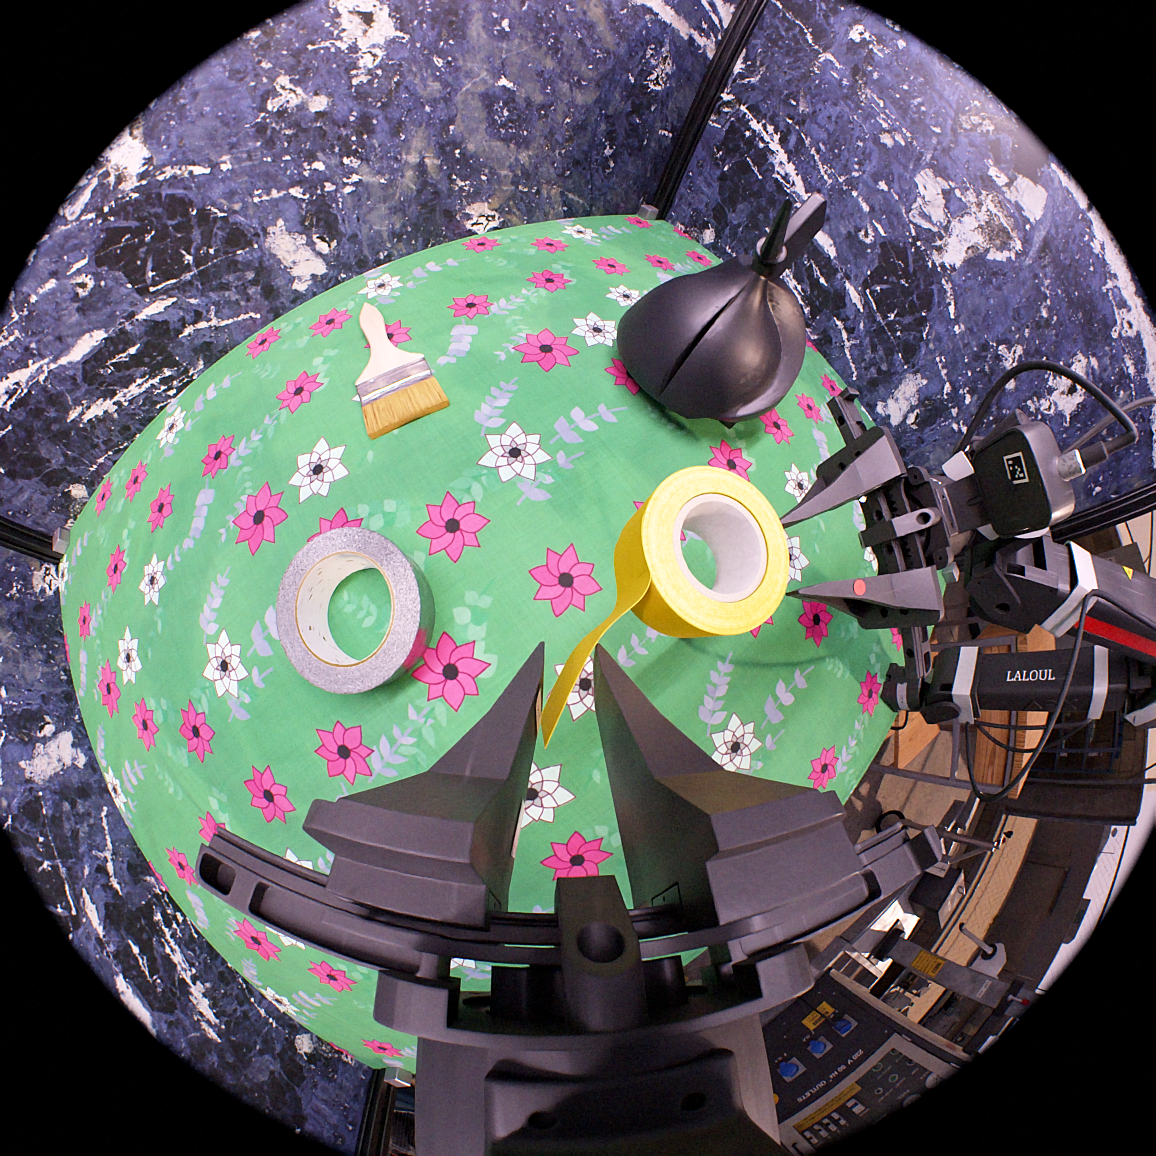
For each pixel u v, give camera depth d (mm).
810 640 322
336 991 130
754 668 301
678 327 254
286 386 269
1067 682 64
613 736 88
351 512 261
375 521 264
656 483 322
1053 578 85
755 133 221
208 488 230
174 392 224
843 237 279
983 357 215
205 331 207
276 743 204
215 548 223
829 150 172
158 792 142
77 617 136
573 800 246
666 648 289
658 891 52
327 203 192
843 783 295
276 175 114
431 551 268
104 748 119
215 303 190
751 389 276
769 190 301
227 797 175
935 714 244
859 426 155
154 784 143
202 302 174
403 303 319
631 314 293
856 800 1245
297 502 251
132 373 146
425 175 233
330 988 130
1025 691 135
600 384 337
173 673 185
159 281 103
